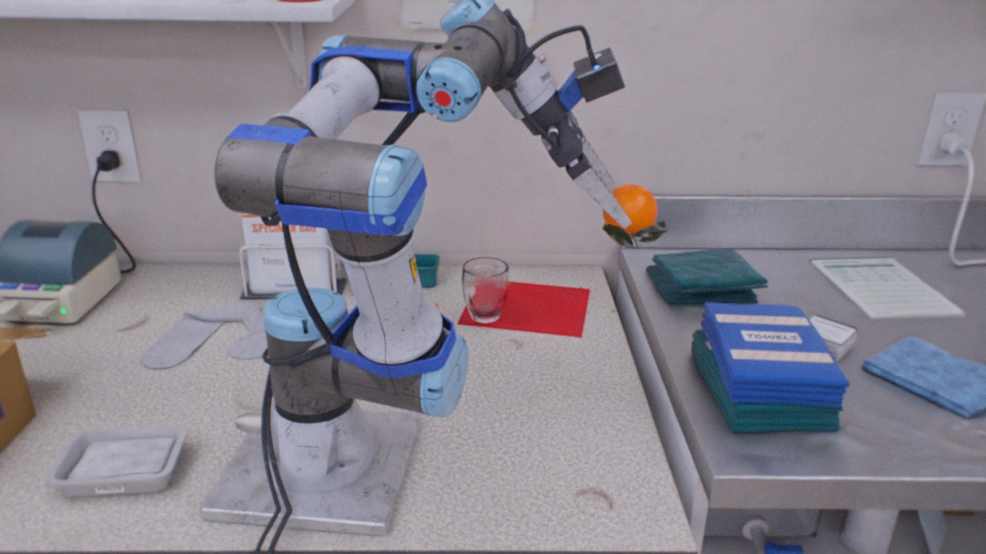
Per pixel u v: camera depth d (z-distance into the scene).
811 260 1.413
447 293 1.383
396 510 0.897
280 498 0.889
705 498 0.971
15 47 1.324
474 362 1.180
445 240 1.475
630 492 0.928
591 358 1.194
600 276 1.450
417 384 0.802
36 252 1.255
